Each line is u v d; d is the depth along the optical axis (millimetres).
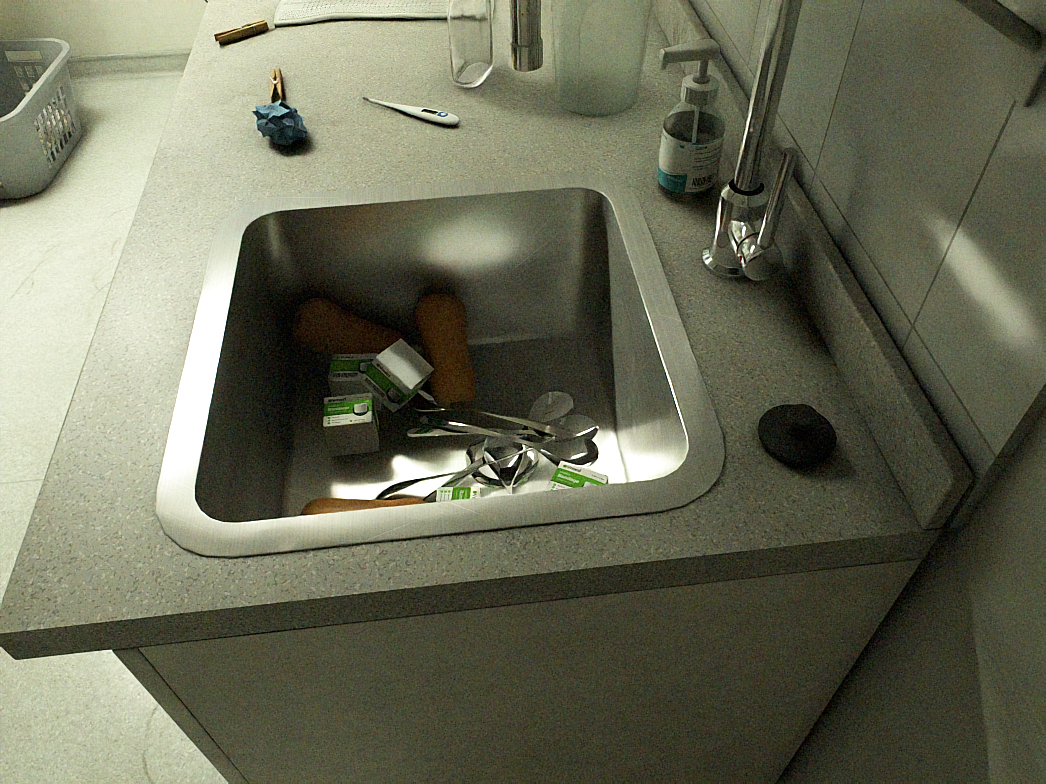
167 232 813
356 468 861
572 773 864
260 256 846
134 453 626
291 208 833
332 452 867
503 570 553
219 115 965
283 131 903
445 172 877
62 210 2427
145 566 559
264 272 858
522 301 953
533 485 843
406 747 755
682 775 913
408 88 1002
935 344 564
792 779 962
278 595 543
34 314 2119
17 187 2437
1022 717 526
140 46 2911
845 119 660
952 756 613
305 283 900
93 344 707
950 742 614
